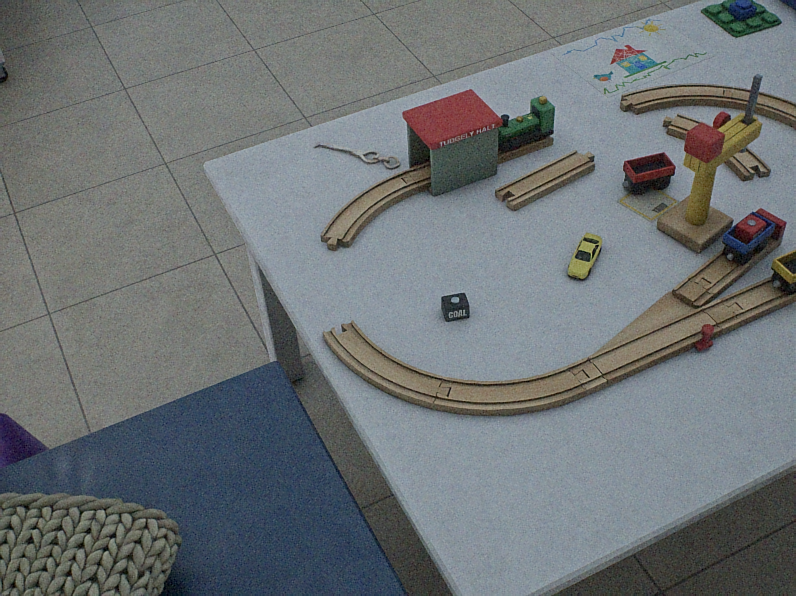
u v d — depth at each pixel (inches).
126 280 76.17
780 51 62.20
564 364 45.38
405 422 43.52
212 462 43.95
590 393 44.05
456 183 54.02
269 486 42.95
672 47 63.00
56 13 105.04
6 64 98.51
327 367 45.91
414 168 54.96
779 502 60.05
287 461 43.81
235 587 39.69
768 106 57.54
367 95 91.72
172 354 70.70
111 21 103.29
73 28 102.69
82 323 73.22
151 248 78.57
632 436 42.44
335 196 54.35
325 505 42.16
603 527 39.46
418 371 44.88
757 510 59.75
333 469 43.41
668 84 60.23
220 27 101.35
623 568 57.54
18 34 102.43
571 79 61.05
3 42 101.48
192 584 39.86
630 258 49.95
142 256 77.97
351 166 56.11
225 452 44.30
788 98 58.72
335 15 101.90
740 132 48.19
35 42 101.15
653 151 55.80
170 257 77.74
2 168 86.72
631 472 41.18
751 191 53.06
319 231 52.43
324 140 57.90
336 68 95.08
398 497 41.17
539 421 43.22
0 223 81.57
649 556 57.99
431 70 94.09
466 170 53.73
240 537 41.26
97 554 36.23
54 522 36.95
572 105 59.17
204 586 39.78
